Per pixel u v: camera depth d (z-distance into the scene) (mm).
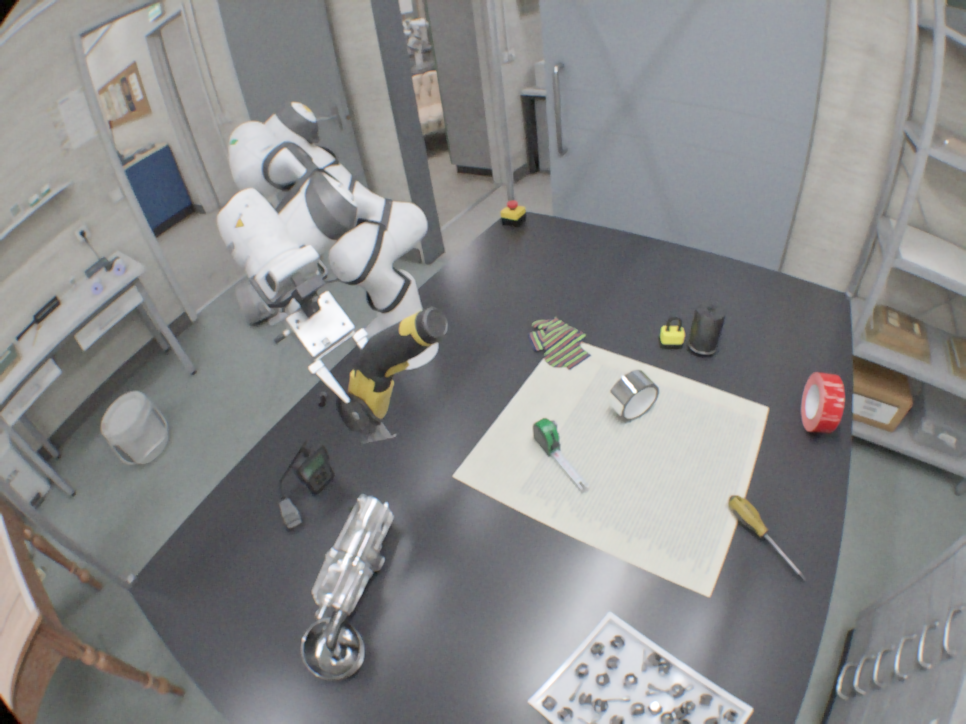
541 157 3748
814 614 629
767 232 1562
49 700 914
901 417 1417
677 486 865
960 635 492
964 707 327
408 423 1053
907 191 937
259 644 692
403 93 2186
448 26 3014
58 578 1419
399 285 1027
